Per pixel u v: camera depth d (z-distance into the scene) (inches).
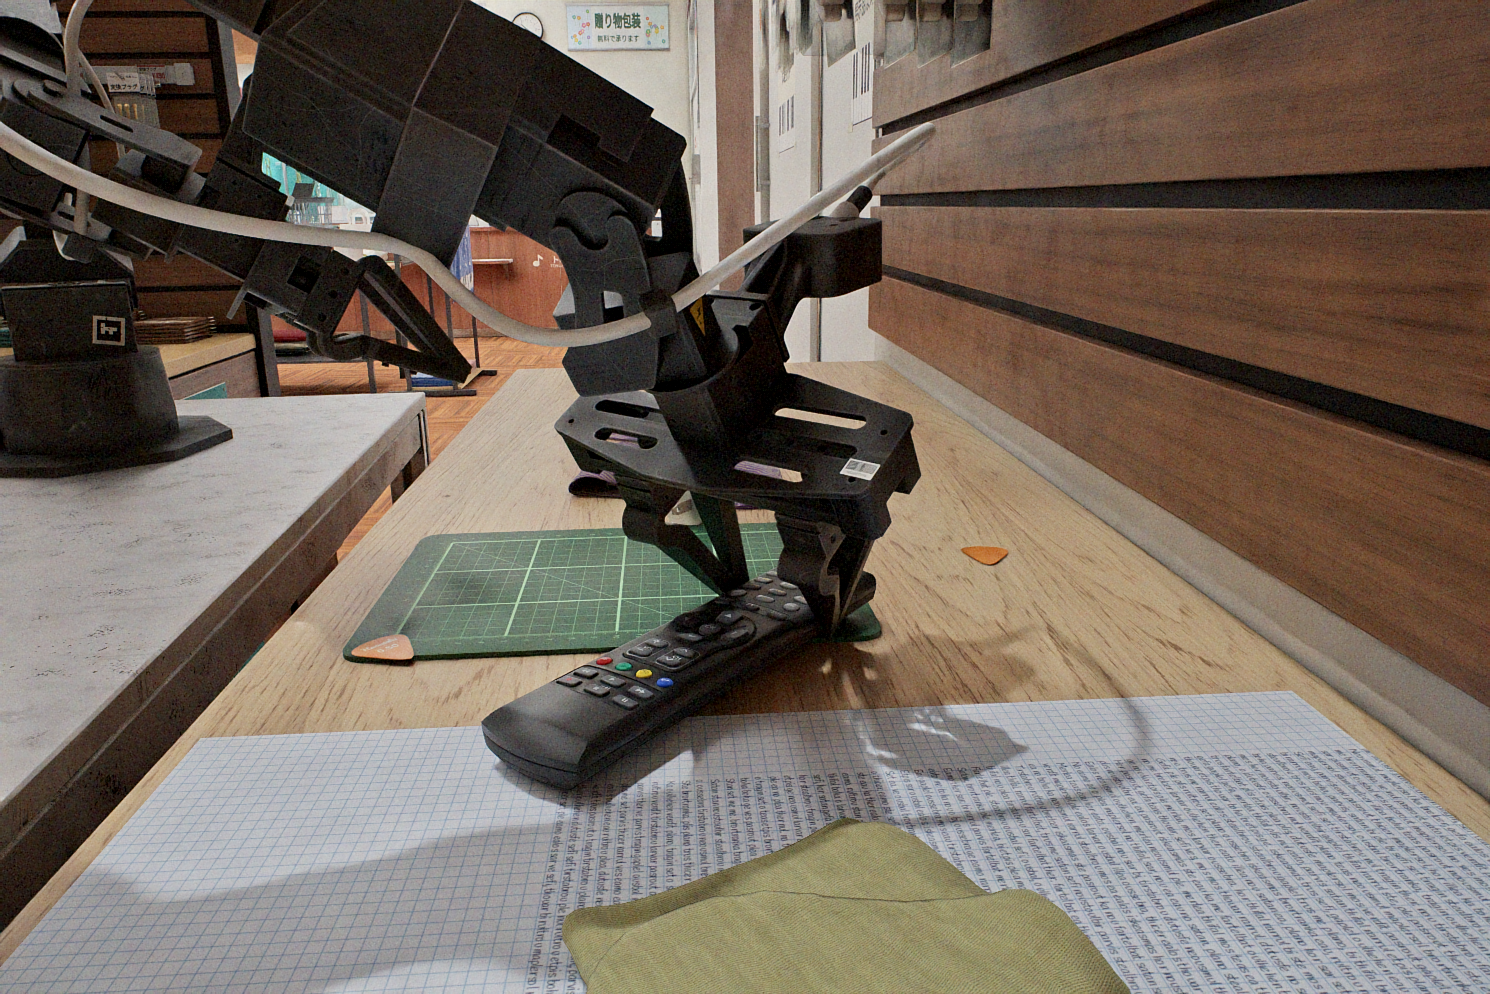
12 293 33.03
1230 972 10.32
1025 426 30.52
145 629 20.15
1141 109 20.66
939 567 21.89
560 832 12.79
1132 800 13.29
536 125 11.74
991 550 22.78
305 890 11.77
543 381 45.94
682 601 19.96
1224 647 17.80
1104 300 22.70
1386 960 10.45
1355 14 14.20
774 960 10.09
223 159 19.32
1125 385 21.78
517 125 11.75
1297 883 11.64
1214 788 13.54
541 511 26.33
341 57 10.77
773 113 108.04
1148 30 20.87
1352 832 12.56
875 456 14.16
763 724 15.37
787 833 12.71
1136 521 23.34
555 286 340.52
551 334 12.13
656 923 10.58
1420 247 13.11
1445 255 12.69
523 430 35.92
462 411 219.10
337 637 18.76
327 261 19.21
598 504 26.88
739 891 11.24
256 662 17.77
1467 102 12.27
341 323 339.29
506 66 12.07
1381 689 15.33
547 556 22.64
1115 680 16.64
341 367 282.76
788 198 97.04
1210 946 10.68
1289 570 16.14
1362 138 14.13
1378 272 13.90
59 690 17.63
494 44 12.19
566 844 12.55
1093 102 22.96
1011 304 30.35
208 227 10.93
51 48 20.74
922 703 15.97
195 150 19.93
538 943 10.87
